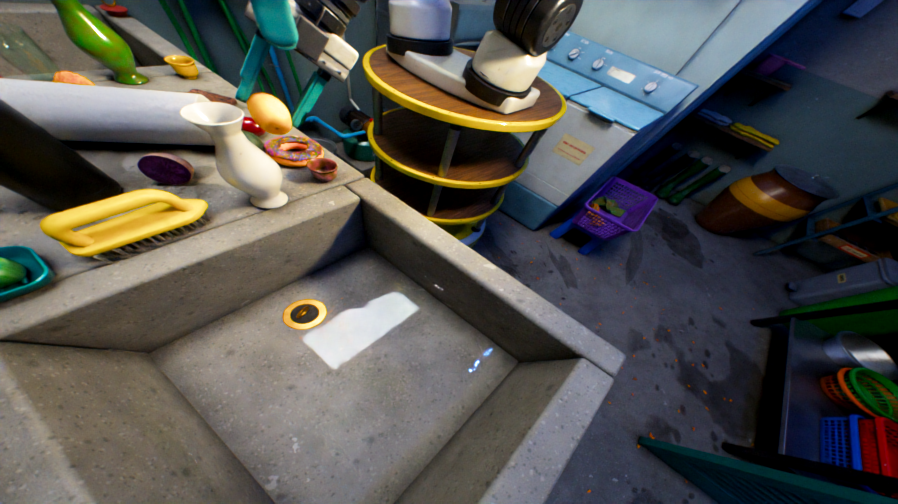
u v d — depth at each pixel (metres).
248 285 0.504
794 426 1.028
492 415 0.452
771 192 1.664
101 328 0.364
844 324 1.398
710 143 1.999
